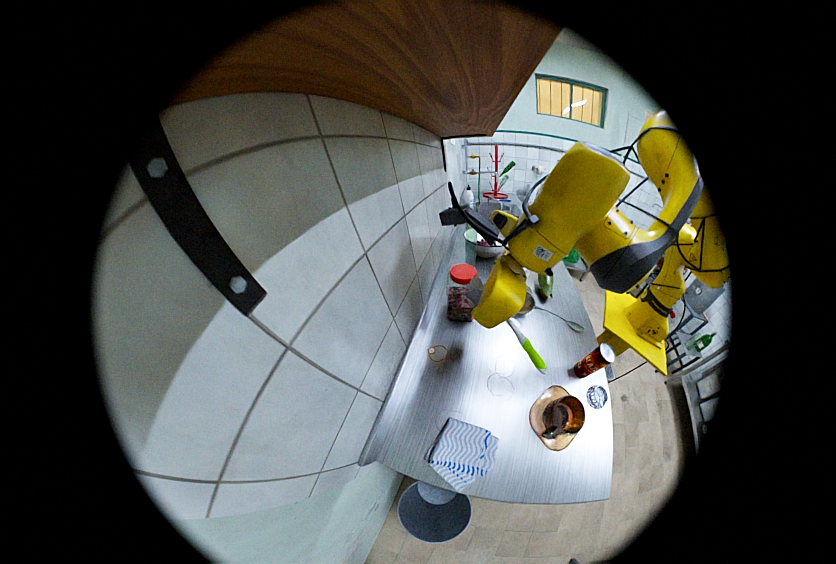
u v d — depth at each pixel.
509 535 0.327
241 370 0.078
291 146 0.075
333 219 0.143
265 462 0.081
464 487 0.206
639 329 0.240
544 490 0.154
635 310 0.257
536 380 0.326
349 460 0.212
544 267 0.168
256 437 0.080
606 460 0.125
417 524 0.388
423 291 0.474
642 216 0.680
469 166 1.515
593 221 0.096
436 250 0.553
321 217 0.129
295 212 0.103
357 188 0.161
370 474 0.307
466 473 0.225
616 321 0.306
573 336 0.364
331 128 0.097
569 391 0.276
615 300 0.351
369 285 0.225
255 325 0.090
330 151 0.110
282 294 0.109
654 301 0.177
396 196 0.246
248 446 0.071
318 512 0.129
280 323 0.110
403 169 0.247
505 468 0.218
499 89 0.080
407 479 0.735
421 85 0.085
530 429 0.257
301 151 0.085
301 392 0.133
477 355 0.416
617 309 0.328
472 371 0.390
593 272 0.144
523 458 0.220
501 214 0.203
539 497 0.147
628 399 0.536
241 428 0.070
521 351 0.389
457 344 0.452
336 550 0.137
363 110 0.118
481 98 0.112
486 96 0.104
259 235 0.081
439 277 0.575
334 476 0.172
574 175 0.082
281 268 0.105
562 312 0.428
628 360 0.713
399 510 0.407
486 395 0.341
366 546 0.312
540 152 1.022
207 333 0.056
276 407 0.104
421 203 0.357
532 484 0.174
